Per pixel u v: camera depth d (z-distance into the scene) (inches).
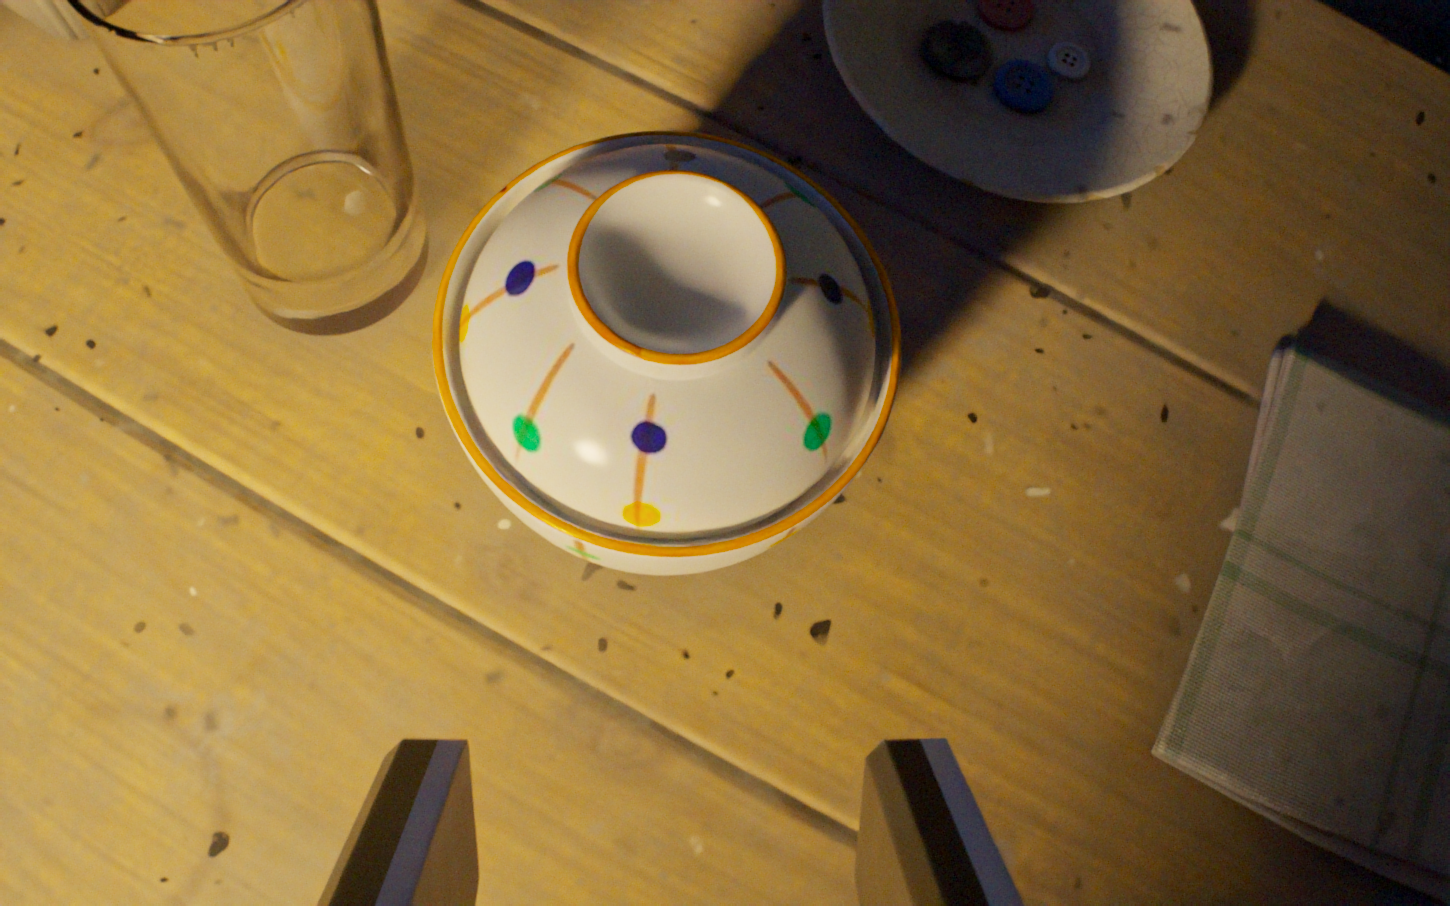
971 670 14.12
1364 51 17.79
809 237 11.68
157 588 13.62
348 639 13.64
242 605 13.65
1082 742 13.95
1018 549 14.62
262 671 13.41
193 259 14.98
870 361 12.00
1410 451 15.00
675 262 11.24
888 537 14.56
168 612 13.55
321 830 12.94
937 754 5.04
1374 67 17.71
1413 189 17.00
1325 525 14.55
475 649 13.73
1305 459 14.81
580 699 13.62
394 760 4.91
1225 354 15.75
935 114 16.02
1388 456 14.94
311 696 13.39
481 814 13.15
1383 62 17.76
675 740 14.21
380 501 14.19
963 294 15.71
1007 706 14.02
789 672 13.94
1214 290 16.08
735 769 13.84
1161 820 13.72
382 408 14.56
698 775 13.48
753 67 16.59
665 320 11.04
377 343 14.79
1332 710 13.79
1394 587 14.38
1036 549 14.67
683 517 11.36
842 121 16.42
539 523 11.53
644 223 11.29
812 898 13.12
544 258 11.26
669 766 13.49
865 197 16.13
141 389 14.38
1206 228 16.40
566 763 13.41
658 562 11.61
